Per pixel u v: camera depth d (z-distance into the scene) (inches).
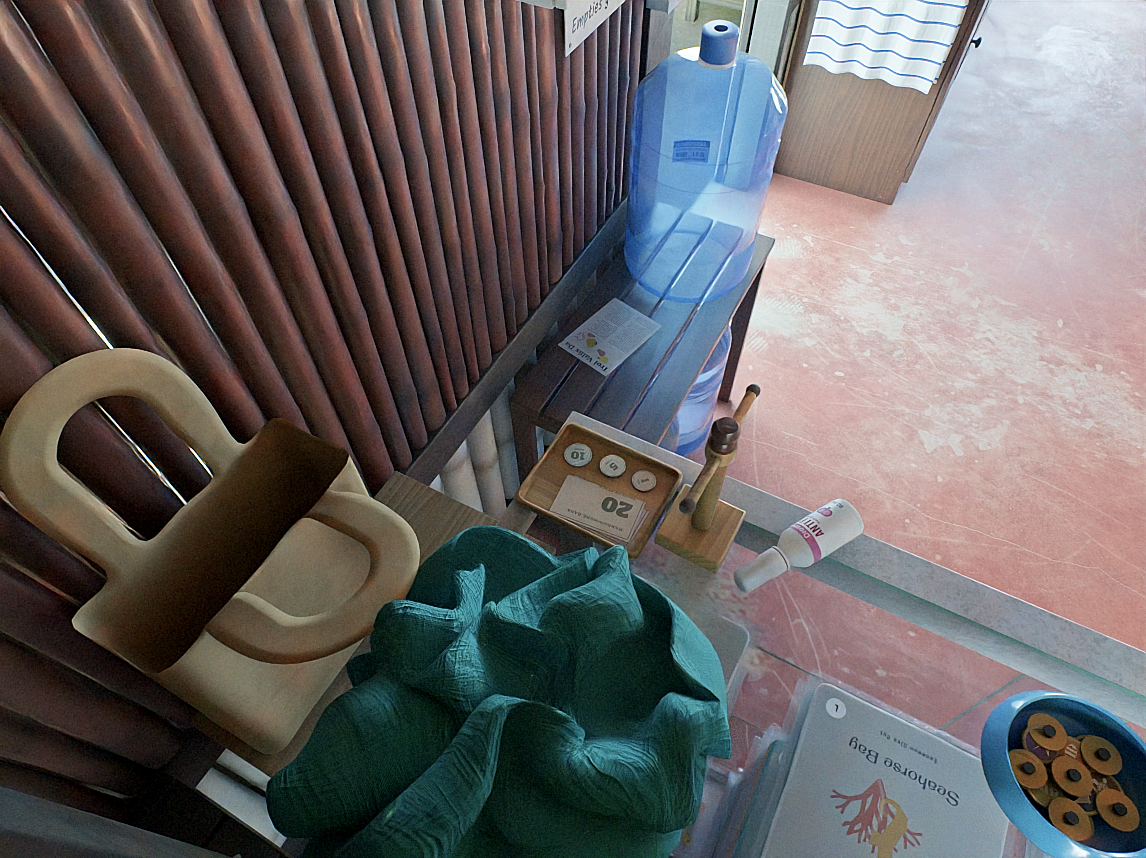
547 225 50.66
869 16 84.73
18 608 24.95
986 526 72.21
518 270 48.78
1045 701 22.12
